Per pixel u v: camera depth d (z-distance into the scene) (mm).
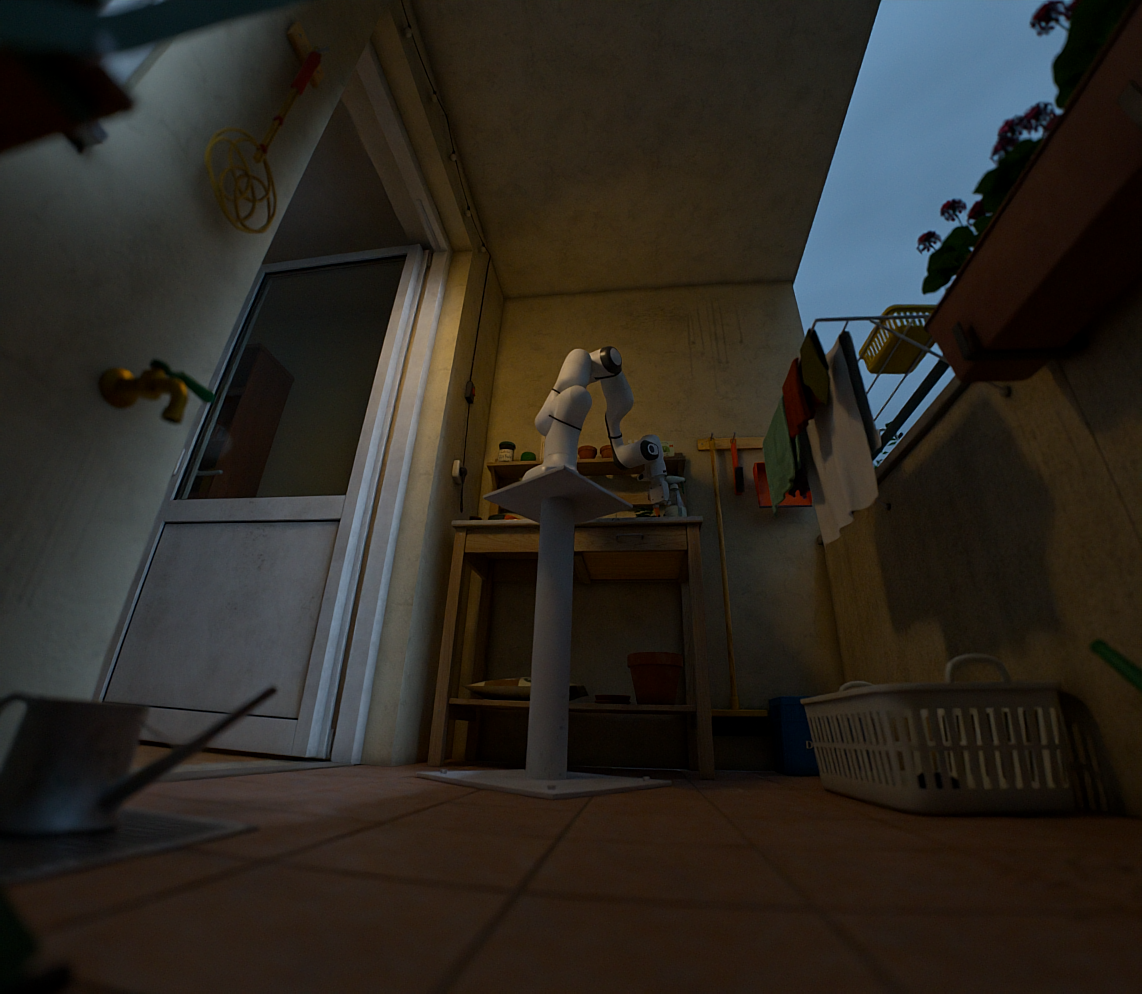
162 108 782
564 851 574
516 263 2848
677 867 516
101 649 685
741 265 2794
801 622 2081
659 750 1950
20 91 254
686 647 2057
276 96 1059
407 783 1140
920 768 1241
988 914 365
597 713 2039
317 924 325
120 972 238
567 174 2357
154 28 264
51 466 627
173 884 370
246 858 462
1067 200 645
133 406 746
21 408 592
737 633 2098
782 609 2114
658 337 2811
